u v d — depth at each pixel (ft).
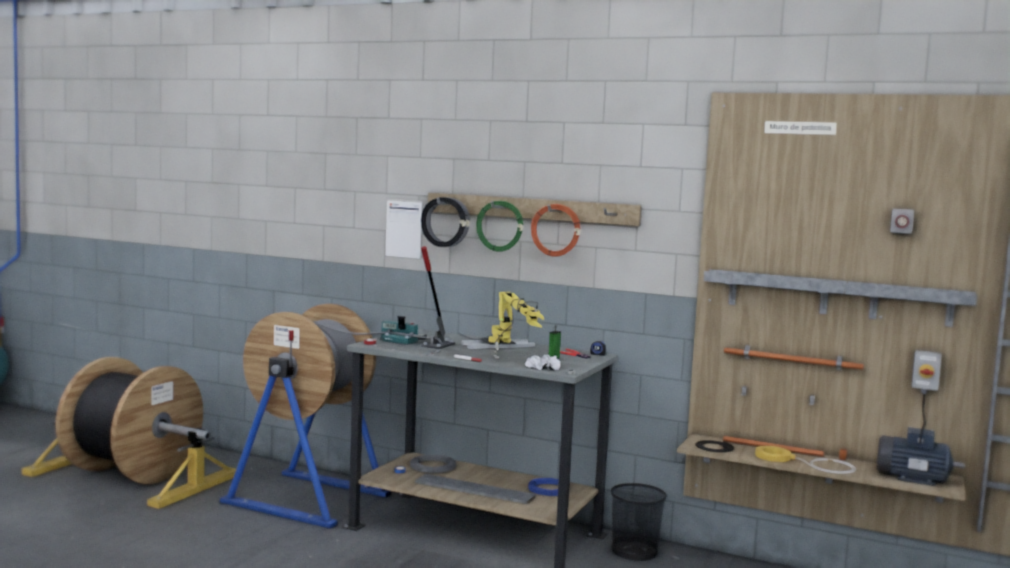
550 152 15.063
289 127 17.127
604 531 15.117
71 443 16.168
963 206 12.613
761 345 13.888
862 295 13.243
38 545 13.584
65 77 19.338
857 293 12.900
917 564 13.312
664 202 14.364
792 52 13.400
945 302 12.453
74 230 19.618
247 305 17.894
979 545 12.901
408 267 16.346
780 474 13.940
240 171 17.680
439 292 16.134
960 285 12.713
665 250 14.423
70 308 19.870
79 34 19.071
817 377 13.597
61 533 14.045
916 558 13.310
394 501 16.024
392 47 16.092
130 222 18.947
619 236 14.709
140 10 18.317
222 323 18.187
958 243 12.678
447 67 15.691
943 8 12.556
